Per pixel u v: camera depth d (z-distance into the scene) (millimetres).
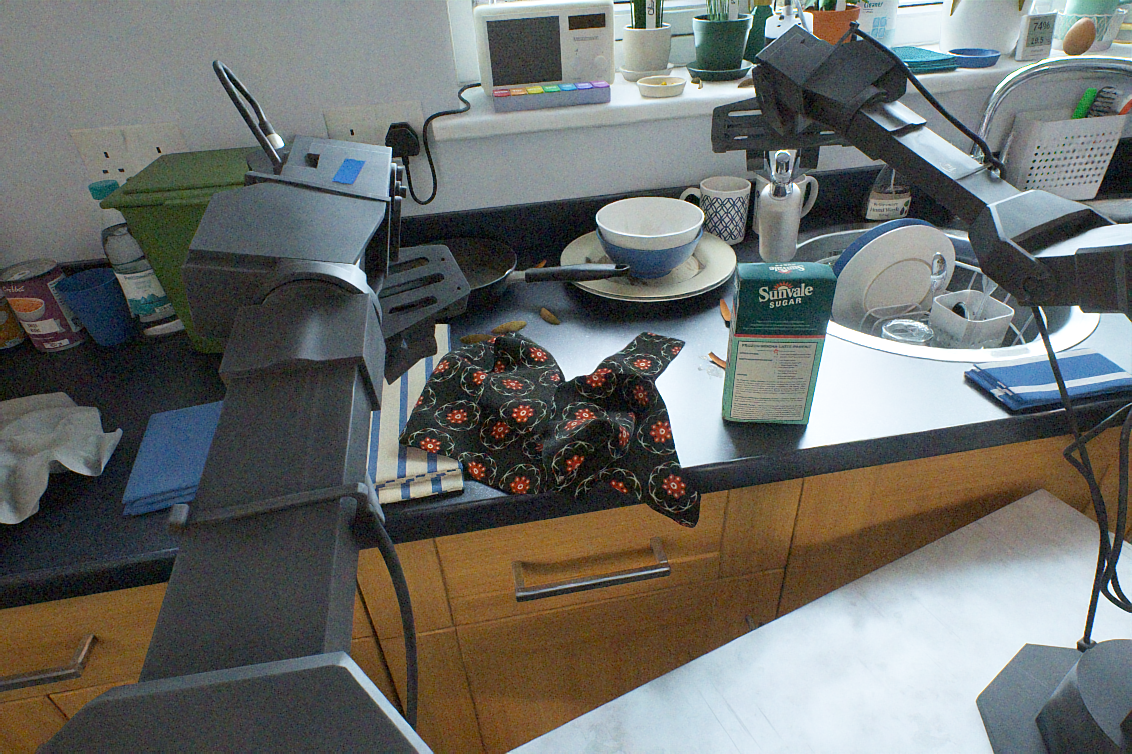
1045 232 459
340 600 167
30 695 717
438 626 771
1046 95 1182
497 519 664
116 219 1031
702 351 854
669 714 593
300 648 151
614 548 755
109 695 140
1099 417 736
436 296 425
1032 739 552
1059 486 834
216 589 161
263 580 163
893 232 979
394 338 485
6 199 989
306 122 1001
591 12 1053
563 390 745
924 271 1017
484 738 928
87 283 942
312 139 312
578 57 1086
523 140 1070
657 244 931
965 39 1192
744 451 692
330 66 965
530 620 794
